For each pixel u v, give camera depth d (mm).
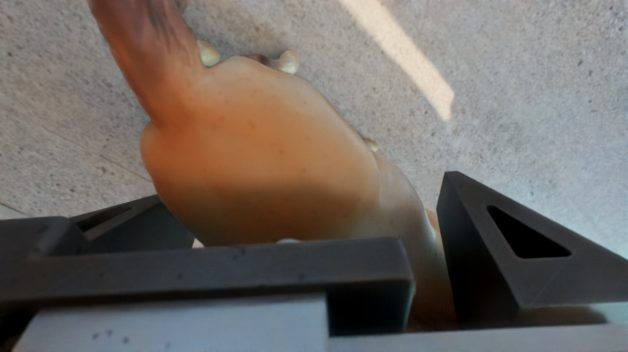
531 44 184
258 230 70
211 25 159
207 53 156
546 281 66
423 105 196
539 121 212
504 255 72
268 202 68
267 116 67
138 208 82
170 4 73
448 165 222
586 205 260
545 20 178
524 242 81
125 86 169
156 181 76
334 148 69
